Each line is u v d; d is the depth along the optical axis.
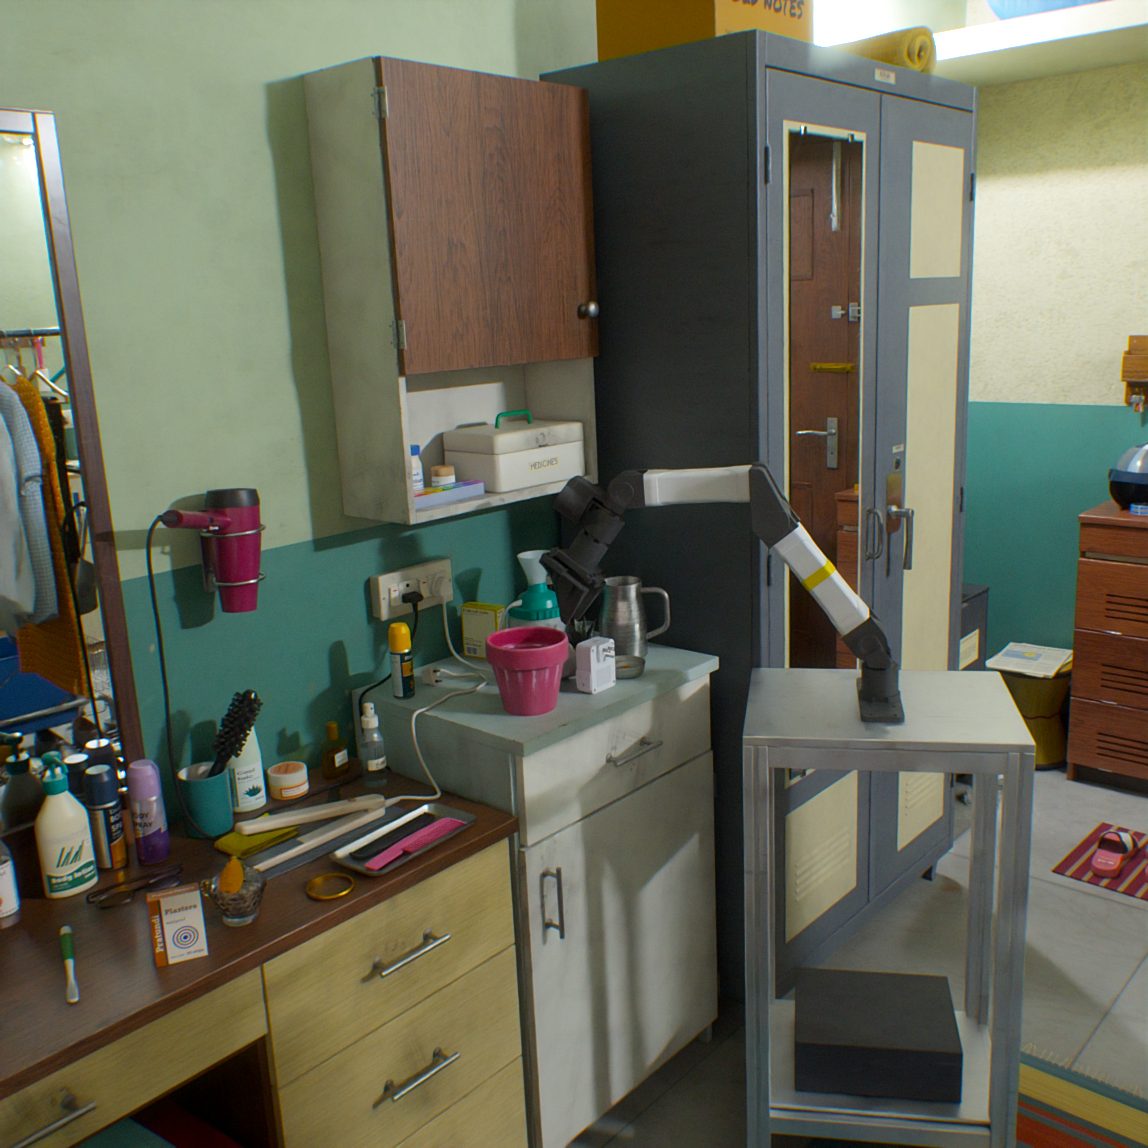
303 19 1.887
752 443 2.117
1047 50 3.159
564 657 1.936
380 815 1.847
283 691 2.019
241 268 1.857
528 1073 1.995
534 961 1.939
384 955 1.679
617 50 2.195
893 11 3.334
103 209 1.678
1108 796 3.512
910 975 2.207
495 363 2.033
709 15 2.061
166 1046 1.422
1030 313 3.745
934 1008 2.103
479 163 1.949
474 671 2.193
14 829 1.649
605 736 2.011
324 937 1.590
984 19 3.654
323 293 1.979
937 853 2.978
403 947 1.706
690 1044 2.429
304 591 2.026
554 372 2.308
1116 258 3.542
